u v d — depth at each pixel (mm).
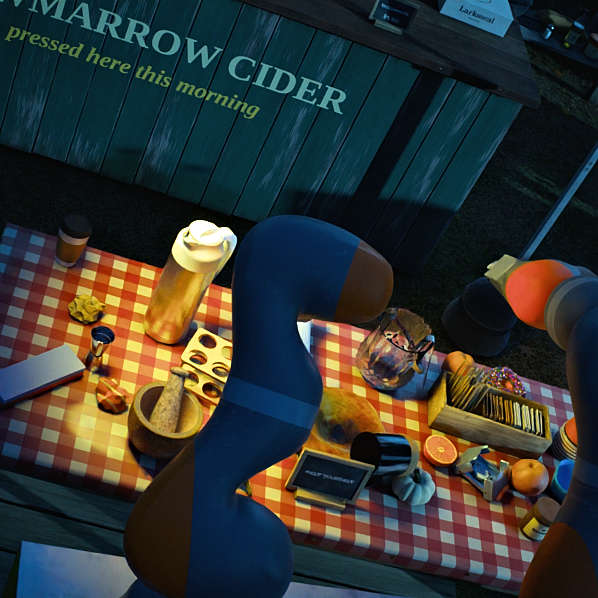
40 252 2234
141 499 1489
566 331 1797
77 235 2162
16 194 3682
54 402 1977
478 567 2080
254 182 3889
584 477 1658
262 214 3986
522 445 2316
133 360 2124
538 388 2537
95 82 3617
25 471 1891
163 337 2169
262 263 1493
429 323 4016
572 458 2372
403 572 2850
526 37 5782
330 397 2202
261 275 1491
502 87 3546
